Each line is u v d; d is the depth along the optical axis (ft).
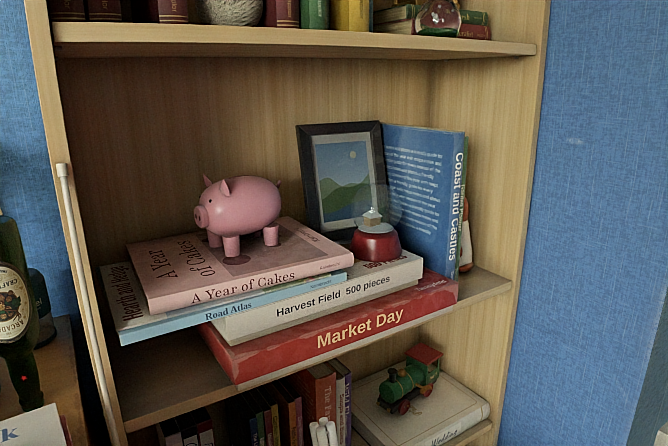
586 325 2.607
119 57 2.103
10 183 2.063
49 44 1.267
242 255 2.135
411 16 2.356
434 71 3.145
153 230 2.408
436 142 2.441
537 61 2.472
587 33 2.309
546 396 2.929
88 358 2.463
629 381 2.429
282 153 2.706
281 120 2.648
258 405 2.562
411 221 2.732
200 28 1.504
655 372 2.434
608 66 2.251
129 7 2.079
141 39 1.416
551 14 2.457
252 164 2.620
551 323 2.811
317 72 2.694
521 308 2.993
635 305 2.341
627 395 2.450
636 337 2.361
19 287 1.434
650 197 2.191
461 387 3.402
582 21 2.319
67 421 1.545
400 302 2.267
